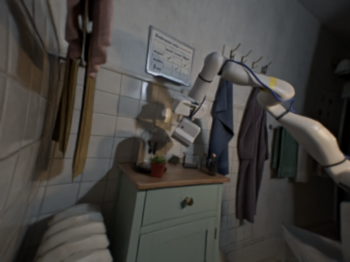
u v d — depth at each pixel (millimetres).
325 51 1967
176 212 658
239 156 1347
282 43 1547
